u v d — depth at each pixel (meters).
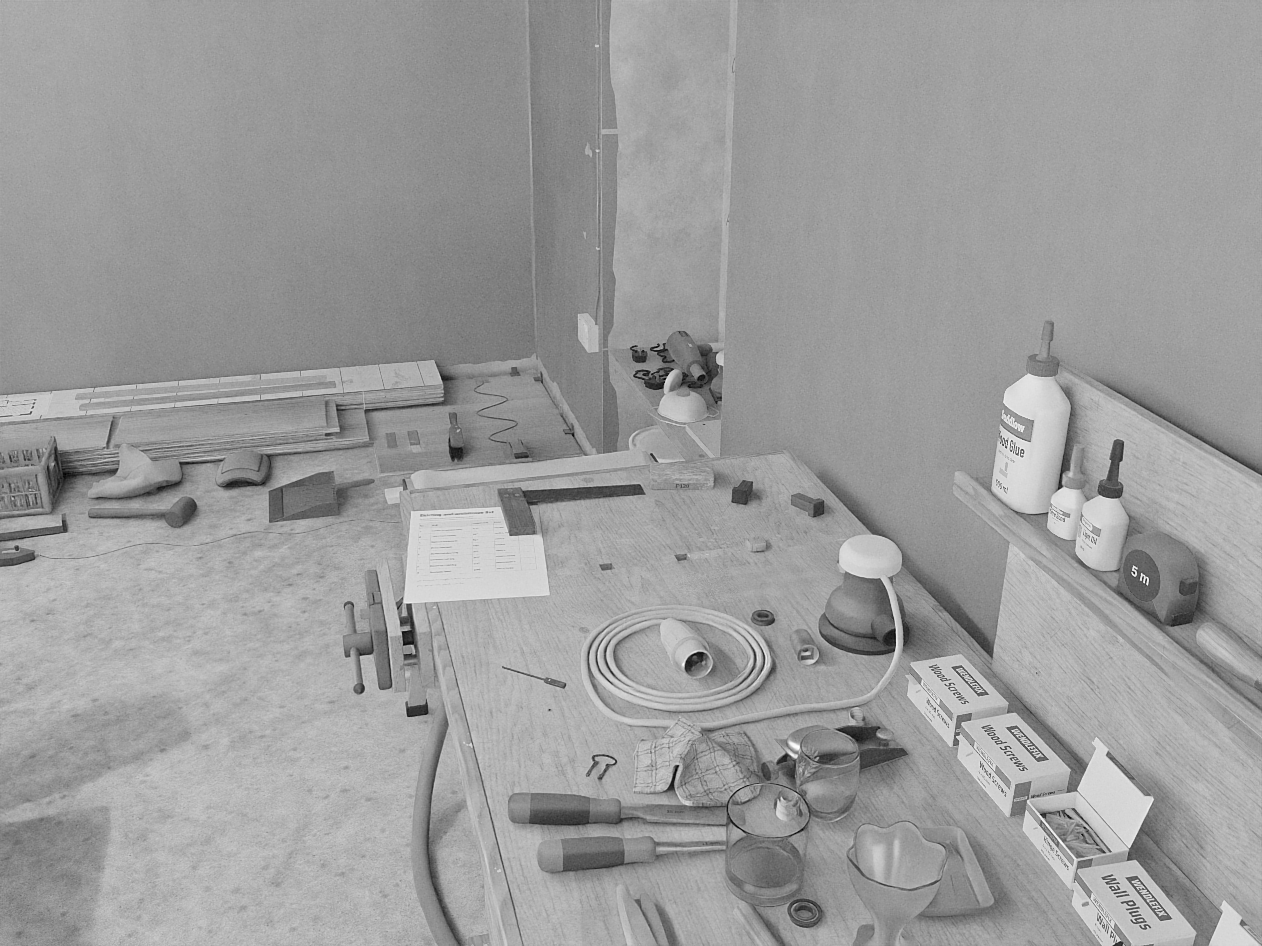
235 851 2.546
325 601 3.459
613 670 1.619
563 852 1.278
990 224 1.672
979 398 1.746
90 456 4.175
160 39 4.261
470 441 4.455
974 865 1.290
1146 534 1.223
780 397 2.491
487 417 4.657
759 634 1.701
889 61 1.901
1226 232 1.249
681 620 1.748
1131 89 1.366
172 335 4.670
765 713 1.534
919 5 1.795
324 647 3.245
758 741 1.496
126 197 4.434
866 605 1.666
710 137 3.777
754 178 2.505
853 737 1.488
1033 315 1.595
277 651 3.226
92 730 2.913
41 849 2.547
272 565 3.644
